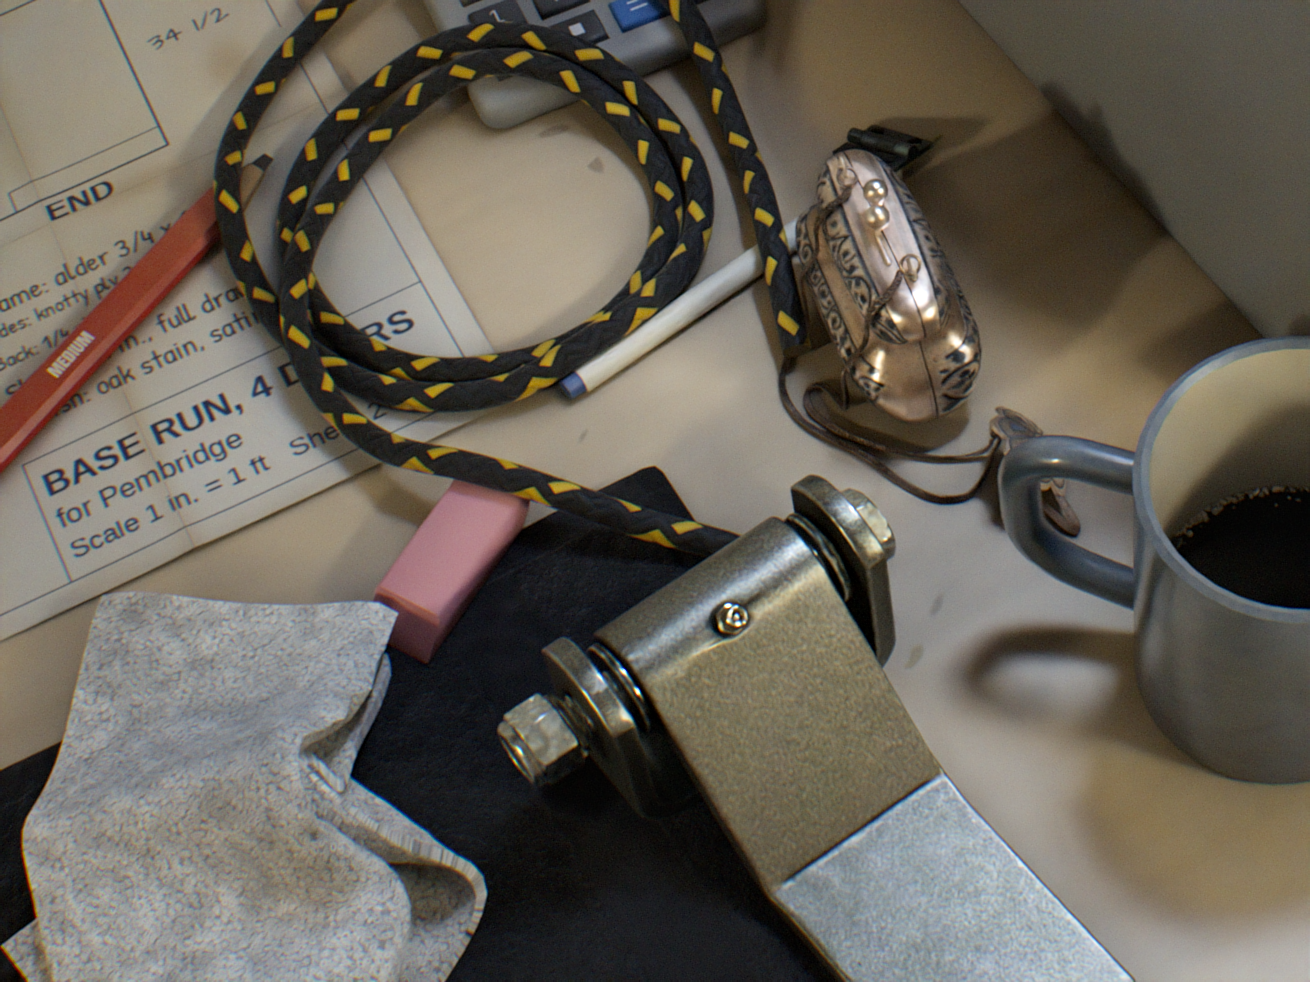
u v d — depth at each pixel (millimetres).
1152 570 655
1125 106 805
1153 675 695
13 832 698
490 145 864
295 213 837
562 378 802
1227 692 665
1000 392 792
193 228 836
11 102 883
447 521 751
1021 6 841
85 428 794
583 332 795
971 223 834
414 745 716
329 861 646
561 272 829
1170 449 684
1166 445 680
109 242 842
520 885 687
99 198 854
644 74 878
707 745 667
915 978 655
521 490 750
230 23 903
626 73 859
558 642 667
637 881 687
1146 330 804
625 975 668
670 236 826
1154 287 814
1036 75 856
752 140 847
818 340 807
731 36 884
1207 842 691
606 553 756
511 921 680
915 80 873
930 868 676
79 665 739
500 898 684
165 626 729
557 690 682
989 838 681
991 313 811
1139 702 721
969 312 778
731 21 880
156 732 698
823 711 681
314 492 776
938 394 768
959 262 824
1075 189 841
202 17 906
